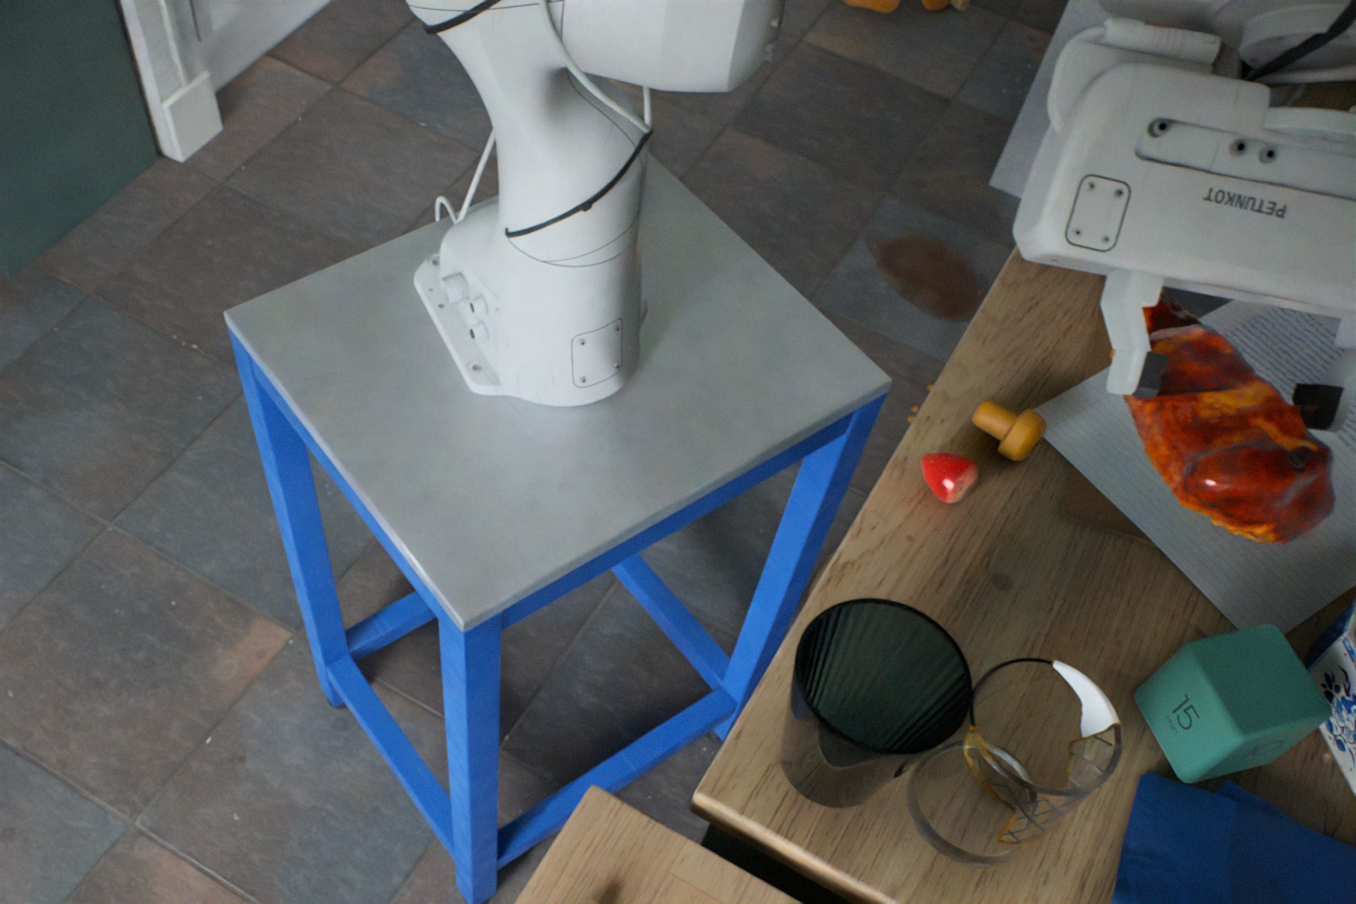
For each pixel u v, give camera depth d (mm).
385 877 1554
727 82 755
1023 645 728
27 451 1865
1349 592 758
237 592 1759
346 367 1025
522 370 995
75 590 1744
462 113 2344
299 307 1057
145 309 2031
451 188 2235
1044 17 2631
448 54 2435
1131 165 457
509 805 1616
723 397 1035
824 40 2539
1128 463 800
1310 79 462
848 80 2474
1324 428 492
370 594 1772
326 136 2284
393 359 1033
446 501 960
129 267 2078
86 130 2034
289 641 1725
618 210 874
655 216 1146
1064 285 891
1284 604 751
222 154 2240
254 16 2322
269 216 2165
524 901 627
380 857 1568
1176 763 683
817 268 2184
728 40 726
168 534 1803
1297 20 445
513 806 1615
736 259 1123
